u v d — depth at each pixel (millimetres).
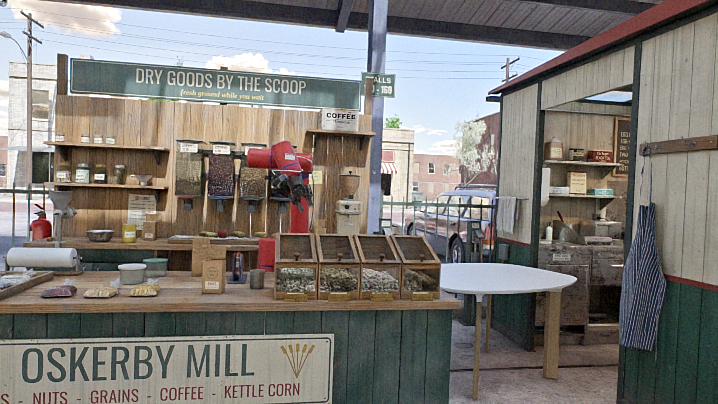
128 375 1834
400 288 2049
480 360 3776
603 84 3230
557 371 3434
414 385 2057
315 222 3735
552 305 3432
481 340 4295
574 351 4083
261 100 3918
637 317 2700
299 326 1959
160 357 1853
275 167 2379
